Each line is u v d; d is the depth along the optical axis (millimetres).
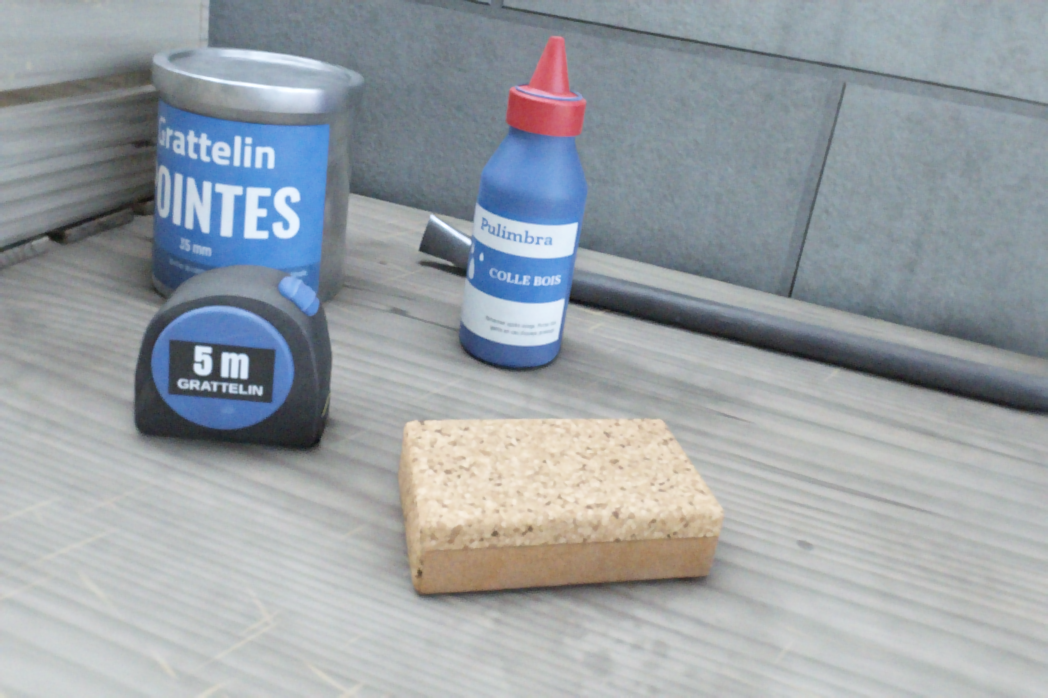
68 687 229
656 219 632
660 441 340
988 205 570
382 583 283
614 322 515
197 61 459
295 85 440
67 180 489
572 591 294
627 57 608
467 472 300
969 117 560
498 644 266
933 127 567
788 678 271
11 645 238
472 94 646
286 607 267
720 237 623
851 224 597
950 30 550
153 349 326
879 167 582
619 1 600
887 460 411
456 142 659
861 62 569
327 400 359
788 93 586
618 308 527
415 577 279
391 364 424
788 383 474
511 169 412
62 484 304
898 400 475
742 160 605
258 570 280
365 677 247
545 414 401
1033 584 336
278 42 678
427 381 413
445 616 274
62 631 245
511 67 633
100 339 404
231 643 251
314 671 246
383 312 478
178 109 423
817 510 362
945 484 398
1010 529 370
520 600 286
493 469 304
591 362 459
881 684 274
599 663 265
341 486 328
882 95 571
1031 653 298
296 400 338
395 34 650
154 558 278
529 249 415
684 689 261
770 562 325
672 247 634
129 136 530
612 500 298
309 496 320
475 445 317
